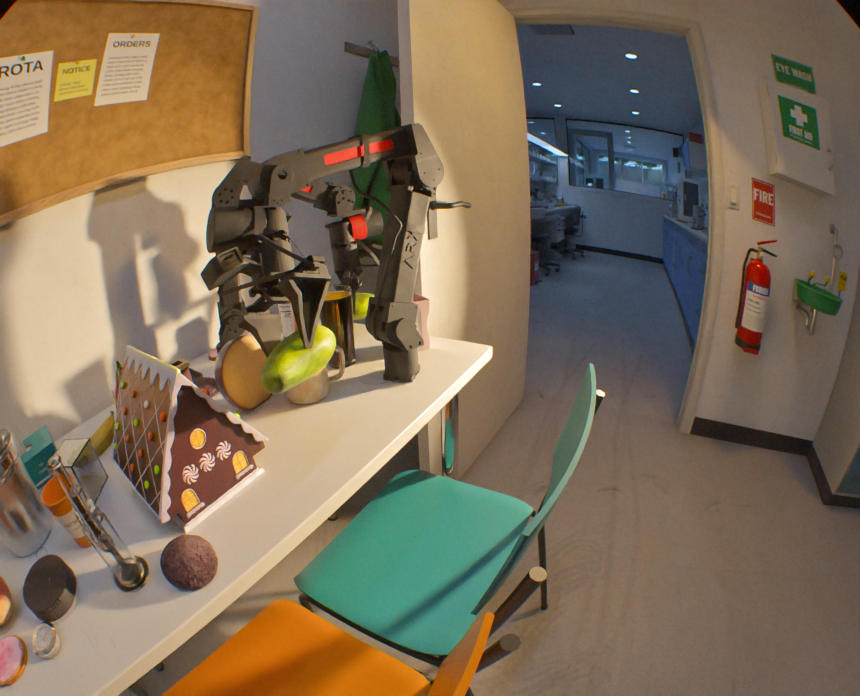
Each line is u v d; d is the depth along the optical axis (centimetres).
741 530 98.7
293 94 90.8
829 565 58.8
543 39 229.9
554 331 295.2
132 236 63.4
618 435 170.6
